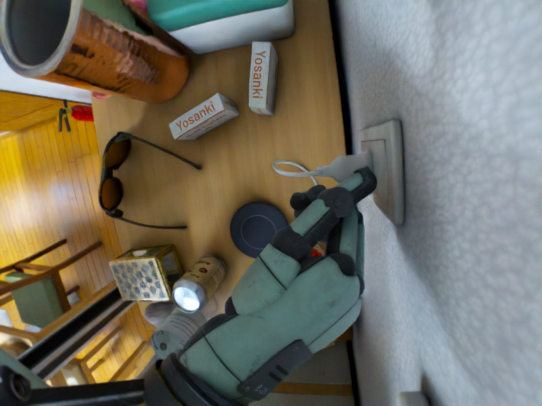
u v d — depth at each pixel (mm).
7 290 954
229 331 112
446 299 100
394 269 184
